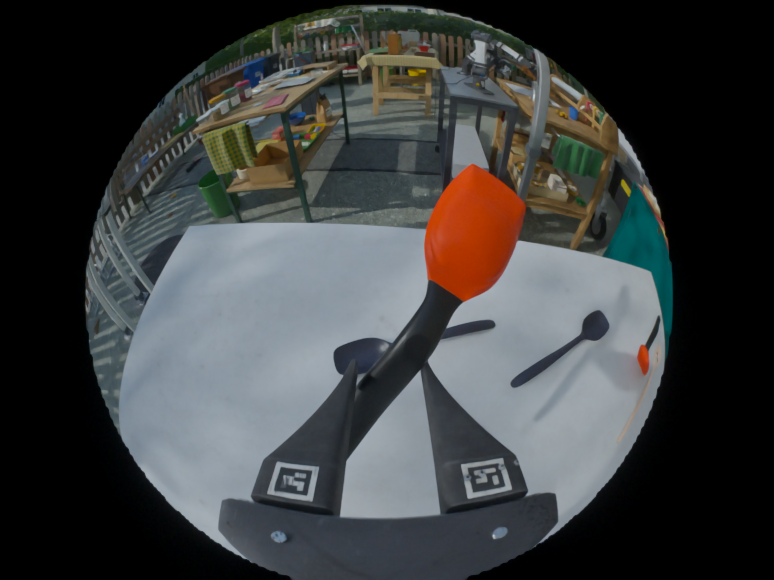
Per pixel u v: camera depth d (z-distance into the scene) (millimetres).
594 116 941
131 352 449
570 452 325
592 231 1594
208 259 581
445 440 117
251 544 56
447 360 435
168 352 452
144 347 457
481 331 459
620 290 488
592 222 1590
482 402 394
